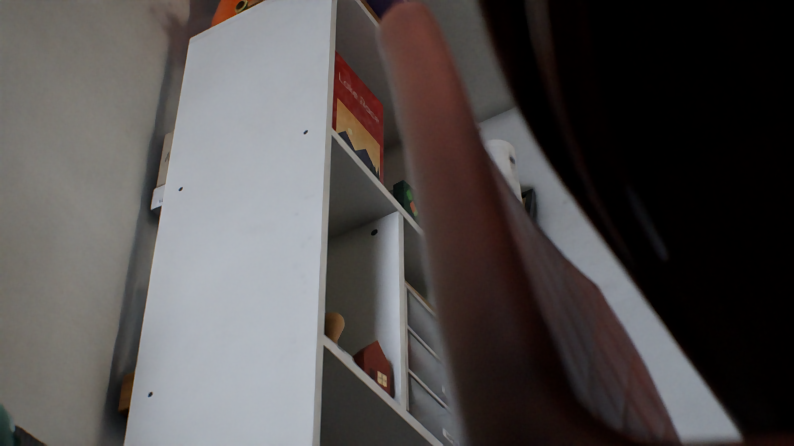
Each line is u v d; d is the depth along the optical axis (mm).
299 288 1620
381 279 1863
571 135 596
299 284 1625
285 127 1859
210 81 2058
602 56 645
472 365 564
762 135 688
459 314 584
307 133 1820
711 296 793
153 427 1607
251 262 1706
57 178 1785
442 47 752
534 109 673
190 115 2026
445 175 651
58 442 1583
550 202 2697
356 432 1707
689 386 2230
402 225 1931
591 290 1044
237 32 2109
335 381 1617
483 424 545
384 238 1915
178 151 1979
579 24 544
